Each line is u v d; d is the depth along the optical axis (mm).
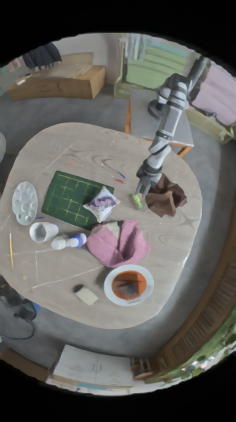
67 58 906
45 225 560
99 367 983
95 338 1401
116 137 717
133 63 905
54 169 712
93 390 483
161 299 687
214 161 1472
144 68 952
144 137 765
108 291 661
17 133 1497
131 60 854
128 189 707
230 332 692
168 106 333
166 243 698
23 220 696
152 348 1385
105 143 716
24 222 695
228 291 1087
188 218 701
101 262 664
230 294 1028
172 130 375
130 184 708
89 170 711
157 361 1179
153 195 690
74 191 705
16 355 1197
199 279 1425
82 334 1404
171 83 297
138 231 664
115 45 629
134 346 1391
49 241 700
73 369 810
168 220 702
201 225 1447
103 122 1490
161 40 320
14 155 1484
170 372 715
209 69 468
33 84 1142
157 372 886
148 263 695
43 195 708
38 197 708
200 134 1485
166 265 694
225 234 1441
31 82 1117
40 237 587
